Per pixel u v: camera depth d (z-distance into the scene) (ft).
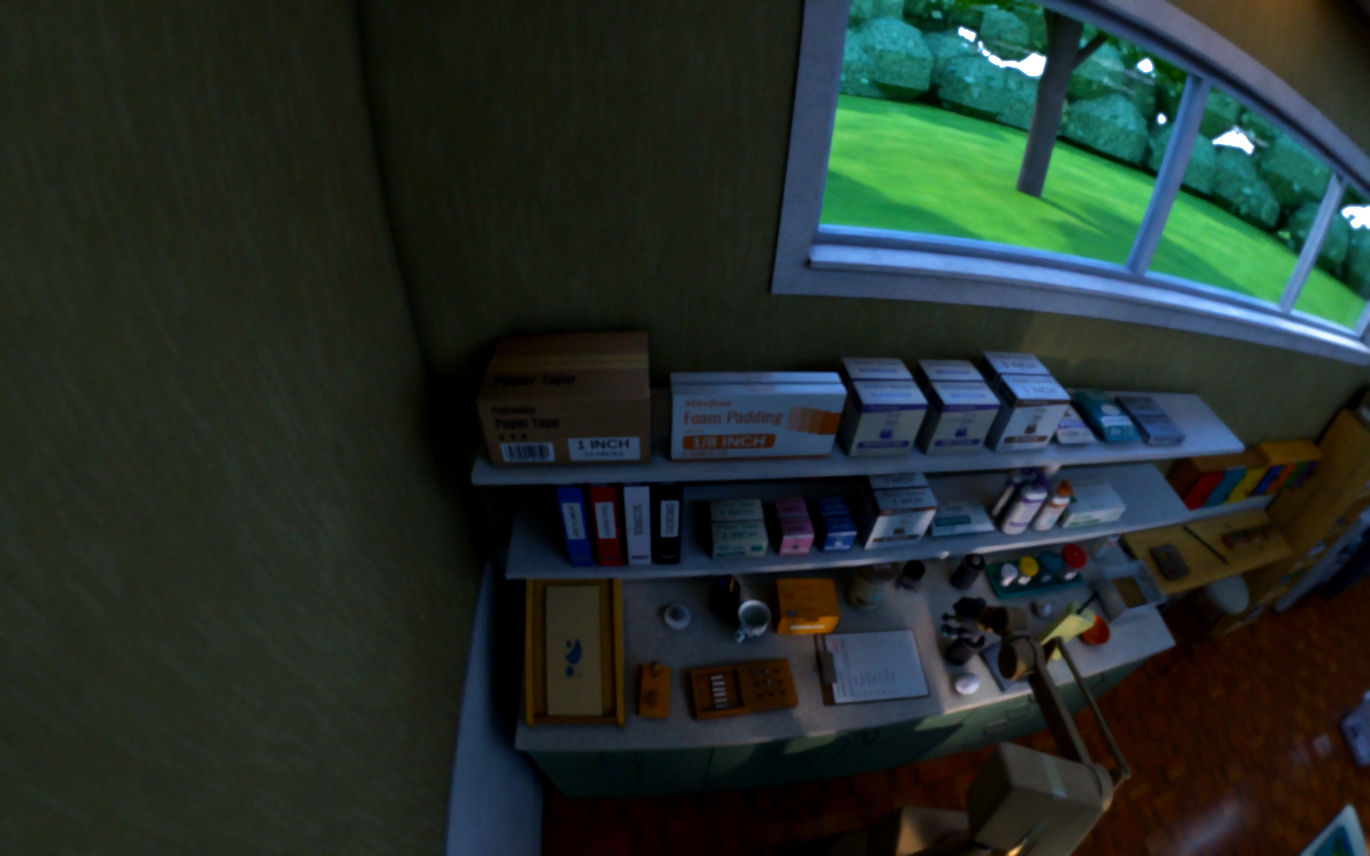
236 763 1.357
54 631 0.732
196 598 1.345
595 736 4.158
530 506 4.414
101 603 0.923
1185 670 7.188
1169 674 7.180
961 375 3.506
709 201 3.068
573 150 2.786
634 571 4.000
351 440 2.575
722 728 4.271
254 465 1.749
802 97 2.650
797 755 5.032
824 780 6.409
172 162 1.137
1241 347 4.085
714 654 4.805
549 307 3.452
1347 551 6.378
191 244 1.312
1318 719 5.714
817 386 3.161
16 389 0.669
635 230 3.155
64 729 0.679
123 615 1.001
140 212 1.046
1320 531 5.343
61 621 0.764
